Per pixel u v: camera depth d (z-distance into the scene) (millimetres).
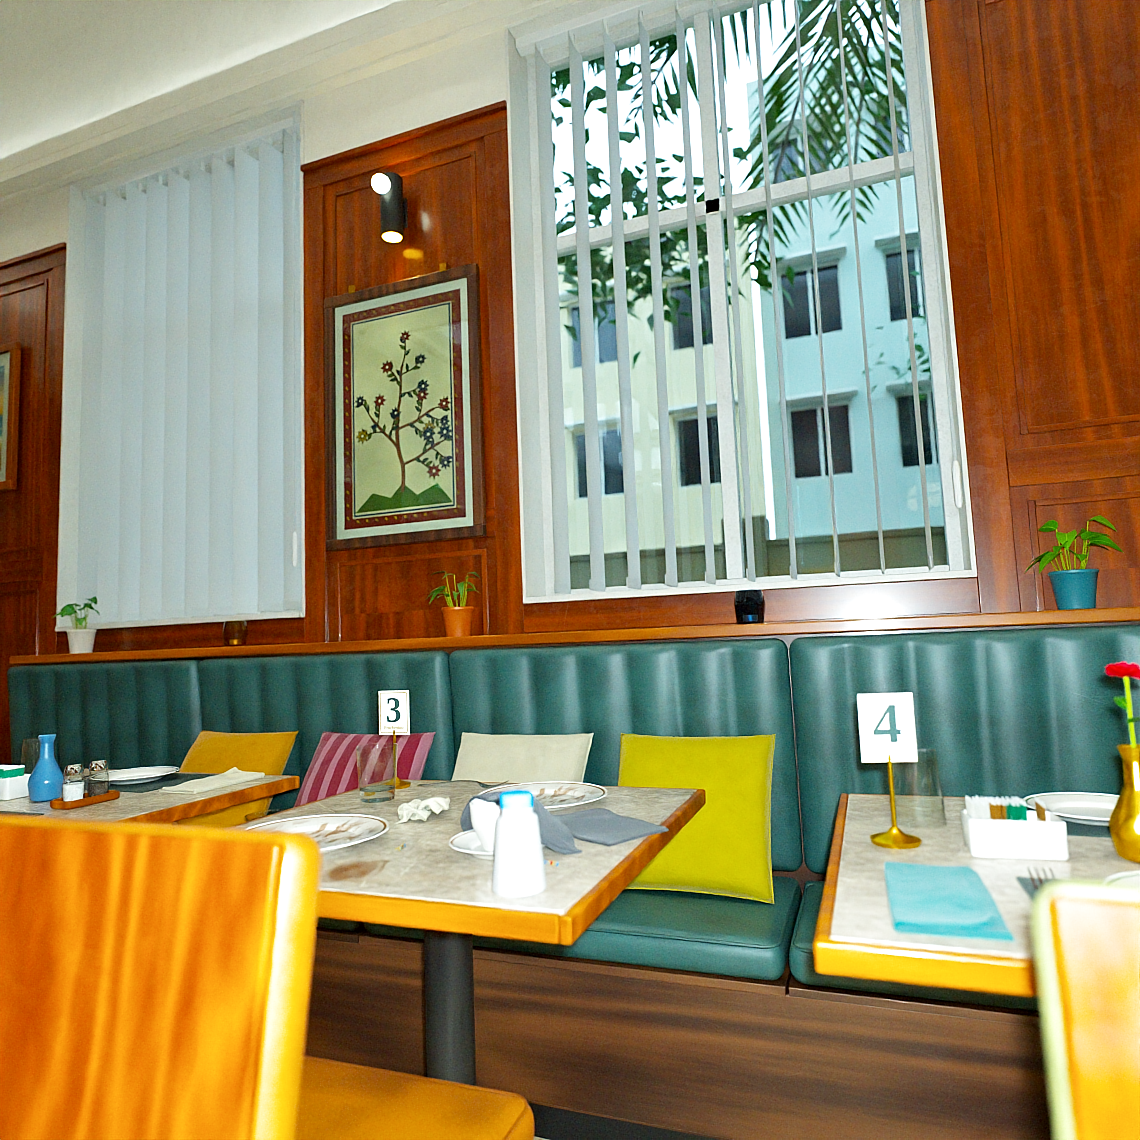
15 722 2810
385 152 2597
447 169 2512
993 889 821
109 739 2654
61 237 3189
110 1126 582
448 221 2495
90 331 3129
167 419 2907
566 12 2404
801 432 16644
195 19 2999
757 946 1428
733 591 2062
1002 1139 1274
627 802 1338
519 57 2534
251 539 2804
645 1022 1502
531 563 2332
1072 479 1796
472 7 2409
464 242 2467
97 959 625
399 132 2597
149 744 2564
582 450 17932
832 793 1794
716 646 1903
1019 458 1839
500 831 875
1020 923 724
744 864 1631
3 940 664
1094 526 1781
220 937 590
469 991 1197
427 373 2450
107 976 617
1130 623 1673
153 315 3016
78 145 3024
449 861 1011
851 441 16230
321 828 1197
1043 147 1880
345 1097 974
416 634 2420
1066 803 1154
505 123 2433
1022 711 1651
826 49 6295
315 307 2655
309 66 2626
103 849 651
